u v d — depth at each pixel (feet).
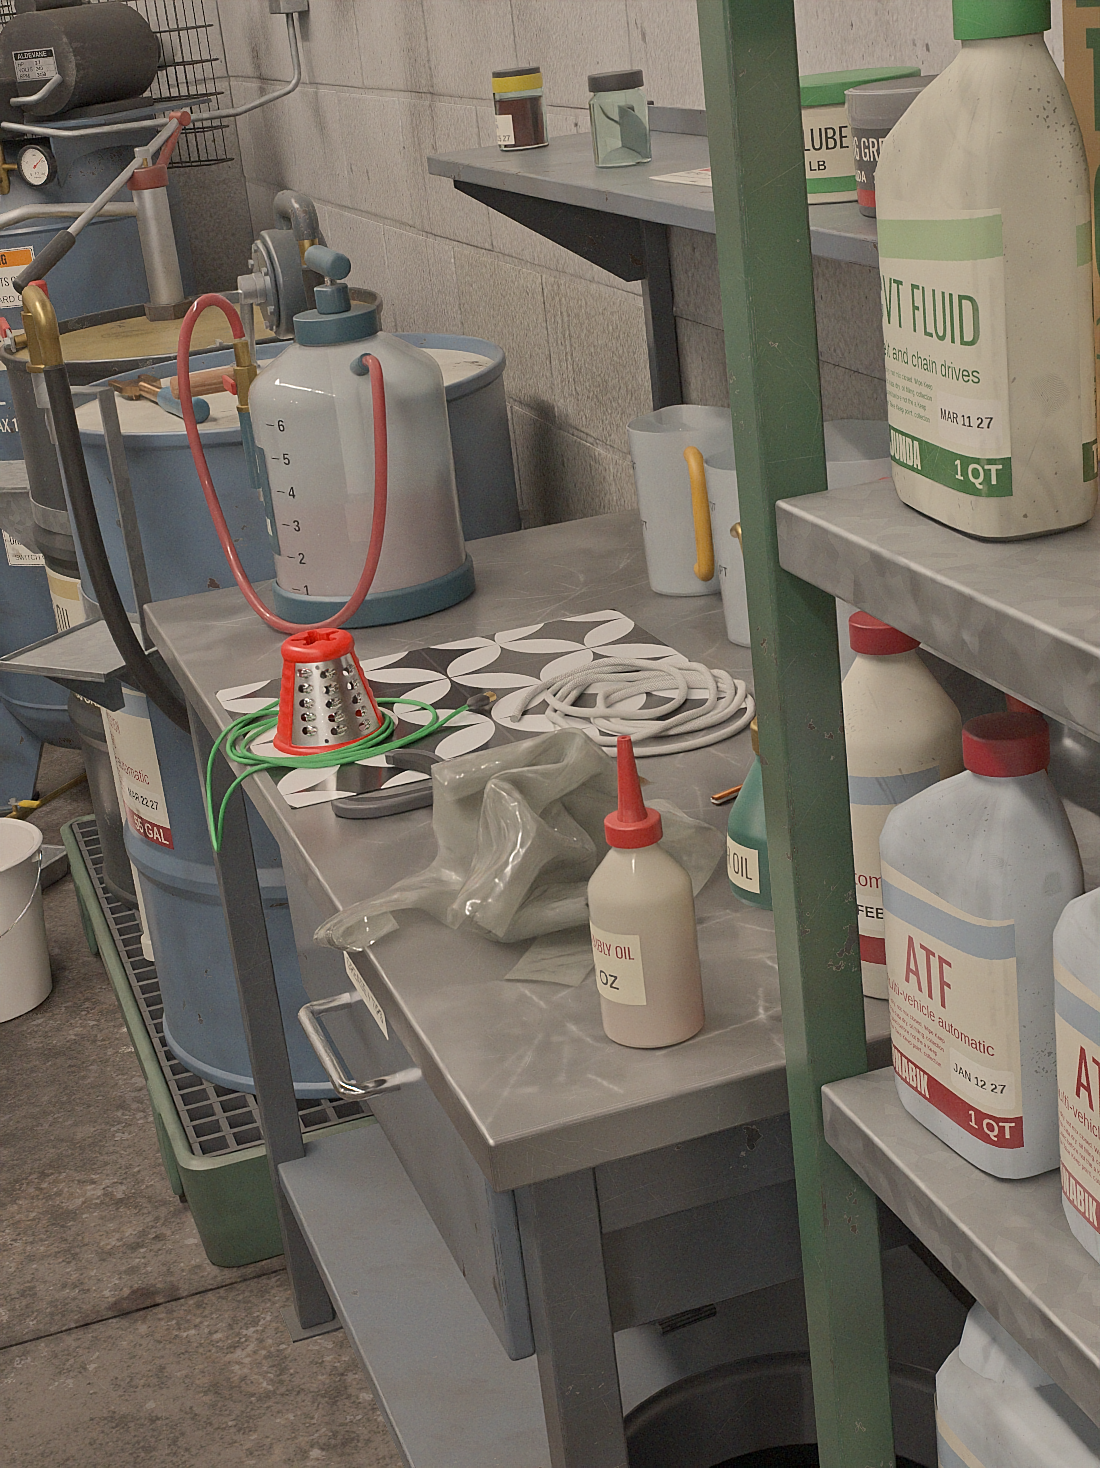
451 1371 6.933
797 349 3.387
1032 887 3.268
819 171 4.969
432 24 9.949
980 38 2.862
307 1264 8.430
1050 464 3.026
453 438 8.576
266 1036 8.090
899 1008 3.585
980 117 2.874
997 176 2.881
